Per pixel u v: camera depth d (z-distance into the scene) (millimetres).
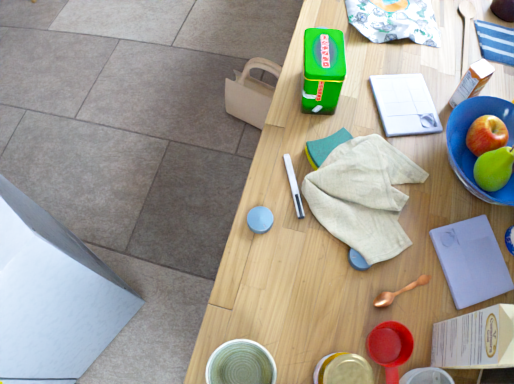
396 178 718
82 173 1757
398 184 717
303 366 592
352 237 662
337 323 618
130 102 1914
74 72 2008
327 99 732
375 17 894
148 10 2191
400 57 844
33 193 1719
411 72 826
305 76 683
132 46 2072
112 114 1887
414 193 709
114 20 2166
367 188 681
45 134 1849
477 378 572
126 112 1890
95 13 2200
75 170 1764
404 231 680
